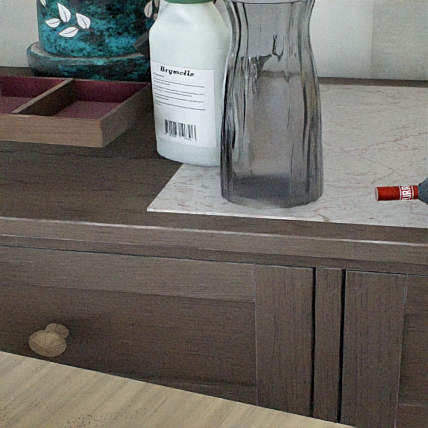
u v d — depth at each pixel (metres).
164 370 0.923
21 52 1.286
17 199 0.871
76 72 1.040
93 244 0.851
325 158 0.939
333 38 1.193
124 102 0.903
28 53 1.078
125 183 0.899
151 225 0.814
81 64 1.035
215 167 0.924
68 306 0.904
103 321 0.906
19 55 1.289
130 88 0.966
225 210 0.832
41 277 0.883
